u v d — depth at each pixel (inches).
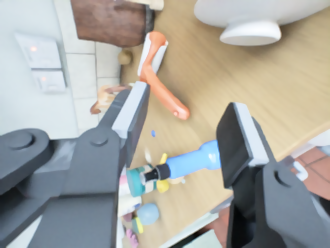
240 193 2.44
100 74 27.50
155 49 14.00
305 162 38.66
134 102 2.73
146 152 24.78
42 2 19.35
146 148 24.51
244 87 9.44
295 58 7.27
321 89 6.79
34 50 20.85
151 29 16.90
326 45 6.61
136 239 39.33
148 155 24.21
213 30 10.64
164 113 17.95
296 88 7.38
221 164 3.15
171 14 14.09
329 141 16.49
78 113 31.29
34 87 25.03
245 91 9.43
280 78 7.83
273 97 8.22
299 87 7.29
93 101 30.74
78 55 24.00
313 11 6.28
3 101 24.95
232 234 2.23
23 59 22.14
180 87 14.65
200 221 62.74
